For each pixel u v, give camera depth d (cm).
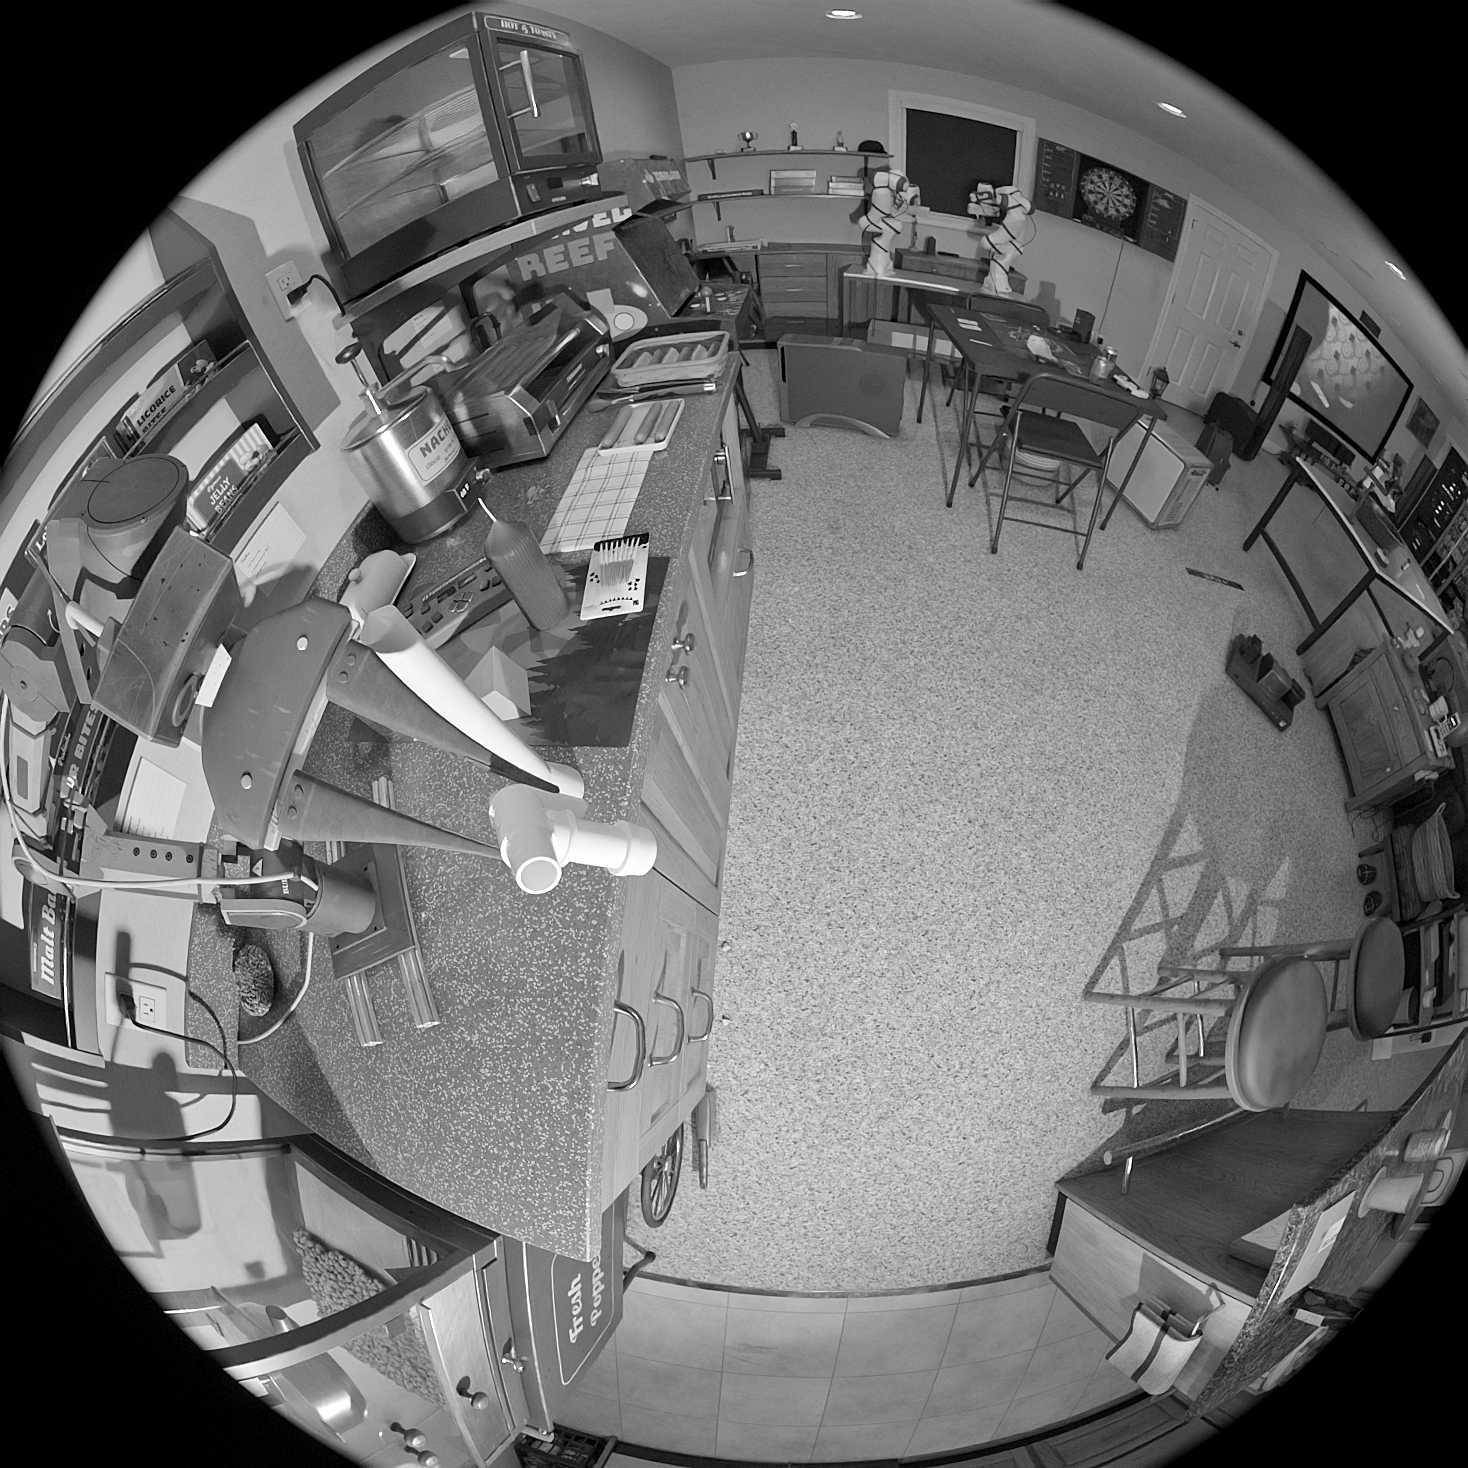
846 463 208.1
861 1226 91.7
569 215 40.8
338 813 16.5
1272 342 150.6
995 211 149.9
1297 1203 17.9
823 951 125.1
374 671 18.0
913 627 165.3
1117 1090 88.5
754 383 252.6
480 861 46.2
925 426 222.7
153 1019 22.0
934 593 171.4
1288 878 114.2
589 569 61.3
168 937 28.9
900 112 106.3
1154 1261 40.0
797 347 183.6
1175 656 155.4
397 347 56.6
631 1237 92.2
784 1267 87.2
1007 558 178.0
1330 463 198.2
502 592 58.7
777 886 133.1
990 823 135.7
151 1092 16.4
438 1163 32.6
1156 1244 43.2
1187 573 174.5
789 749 149.4
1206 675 151.1
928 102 92.7
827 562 180.2
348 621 17.5
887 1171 98.5
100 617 5.9
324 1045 37.3
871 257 184.4
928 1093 106.9
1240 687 146.9
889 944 124.5
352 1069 36.4
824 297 234.6
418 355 63.1
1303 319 105.2
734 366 88.1
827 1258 87.8
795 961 124.5
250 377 25.7
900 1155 100.2
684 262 103.3
